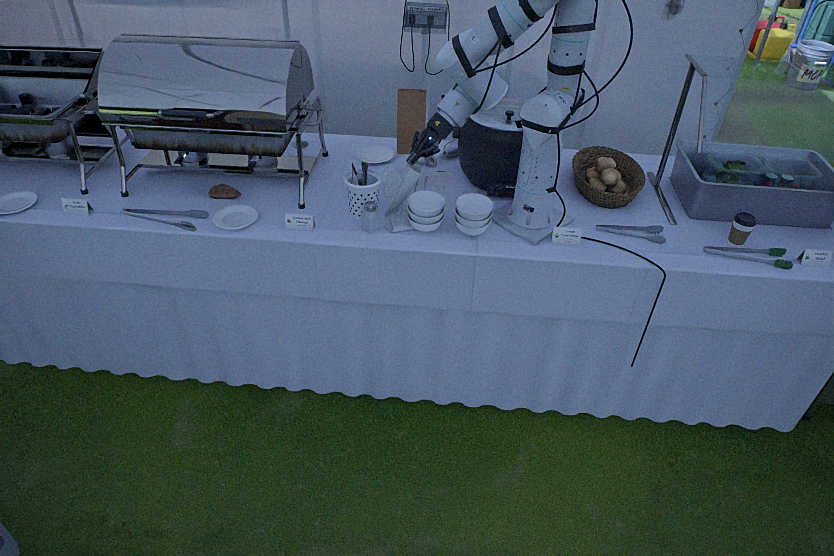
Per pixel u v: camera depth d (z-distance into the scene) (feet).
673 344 6.554
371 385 7.441
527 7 4.919
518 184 6.098
